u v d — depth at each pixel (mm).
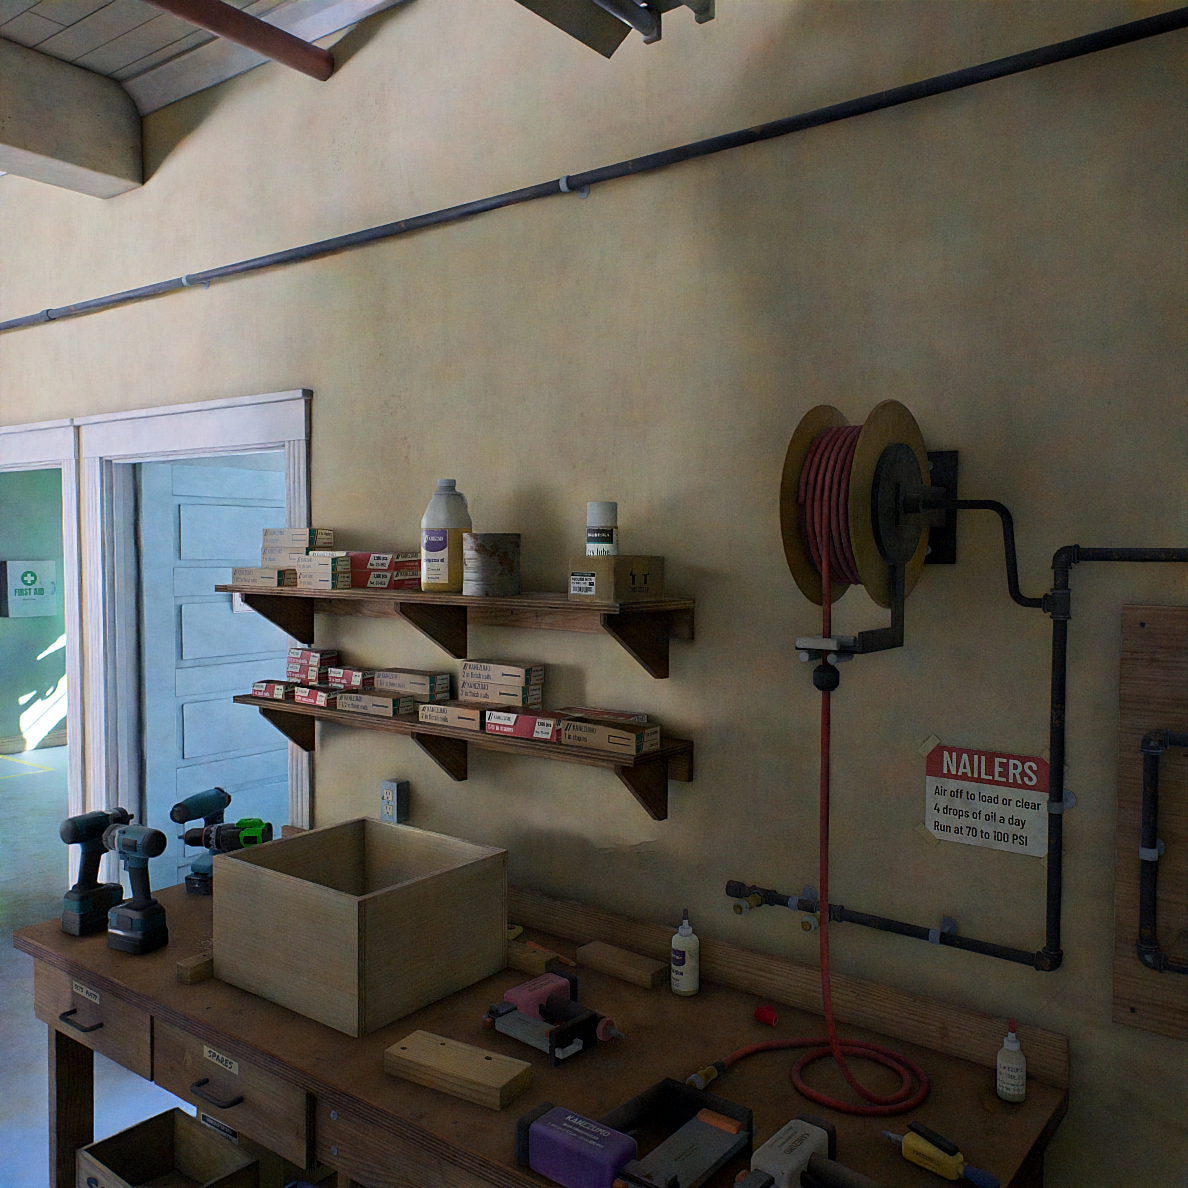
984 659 1849
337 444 2879
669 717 2254
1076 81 1729
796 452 1700
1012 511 1811
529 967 2195
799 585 1736
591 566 2051
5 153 3129
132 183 3371
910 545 1767
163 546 3746
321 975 1969
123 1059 2186
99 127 3279
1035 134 1769
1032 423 1787
